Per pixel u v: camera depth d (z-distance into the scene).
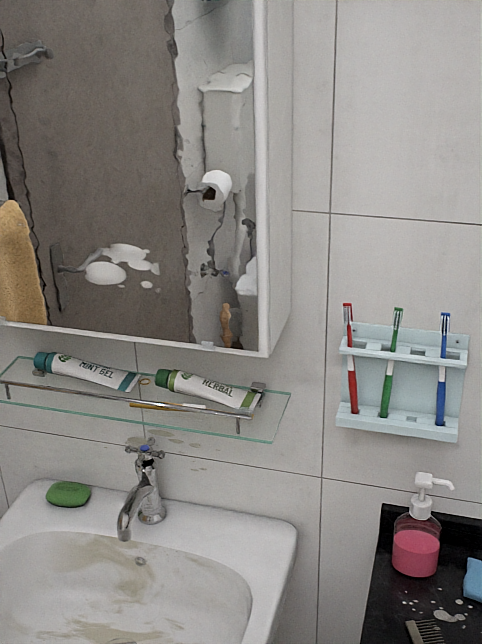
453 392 1.104
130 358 1.240
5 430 1.399
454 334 1.060
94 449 1.361
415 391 1.120
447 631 1.089
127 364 1.248
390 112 0.944
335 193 1.013
